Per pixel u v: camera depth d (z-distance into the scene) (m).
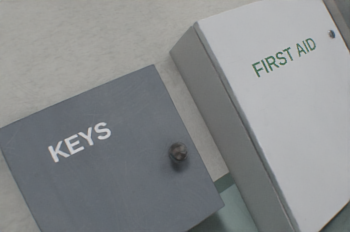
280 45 0.583
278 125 0.542
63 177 0.458
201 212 0.526
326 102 0.599
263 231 0.634
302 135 0.558
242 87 0.529
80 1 0.614
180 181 0.524
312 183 0.545
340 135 0.596
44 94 0.553
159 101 0.539
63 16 0.595
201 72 0.581
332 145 0.582
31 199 0.434
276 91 0.555
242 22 0.560
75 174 0.465
